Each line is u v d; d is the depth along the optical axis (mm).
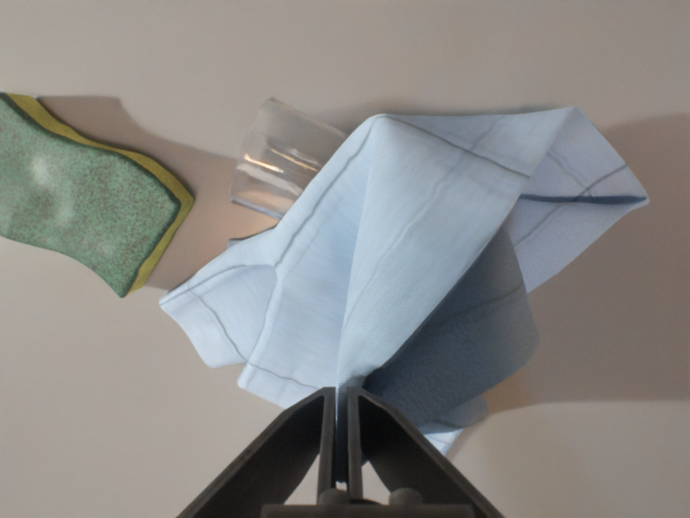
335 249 219
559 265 237
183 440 311
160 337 297
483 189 161
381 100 260
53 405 312
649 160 257
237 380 293
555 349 282
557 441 293
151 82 266
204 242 283
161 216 255
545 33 248
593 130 239
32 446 320
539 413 290
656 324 275
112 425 312
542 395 288
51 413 313
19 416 316
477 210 153
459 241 144
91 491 324
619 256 268
